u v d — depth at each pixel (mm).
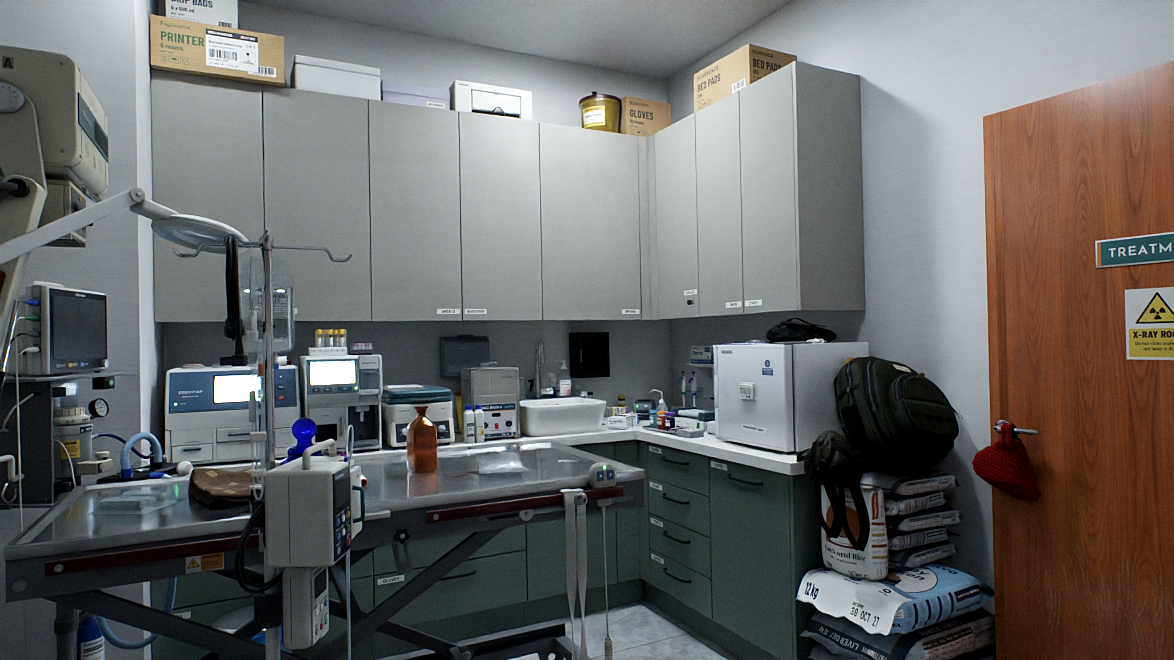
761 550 2604
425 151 3188
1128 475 1947
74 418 1962
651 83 4184
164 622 1407
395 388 2961
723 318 3767
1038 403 2153
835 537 2260
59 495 1918
